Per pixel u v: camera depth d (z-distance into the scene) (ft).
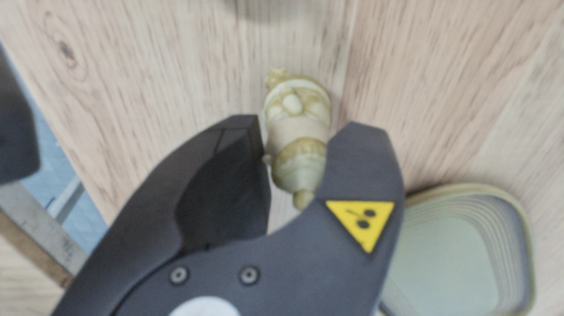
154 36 0.537
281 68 0.577
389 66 0.578
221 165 0.360
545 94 0.619
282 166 0.428
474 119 0.660
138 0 0.498
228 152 0.364
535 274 0.999
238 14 0.514
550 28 0.530
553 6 0.505
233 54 0.561
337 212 0.257
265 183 0.519
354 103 0.632
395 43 0.549
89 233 5.857
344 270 0.218
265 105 0.542
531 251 0.909
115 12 0.510
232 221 0.418
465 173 0.770
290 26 0.528
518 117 0.657
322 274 0.218
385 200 0.266
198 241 0.331
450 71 0.585
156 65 0.574
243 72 0.585
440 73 0.588
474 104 0.635
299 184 0.417
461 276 1.061
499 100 0.628
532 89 0.611
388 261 0.225
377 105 0.636
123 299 0.220
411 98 0.625
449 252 0.955
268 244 0.240
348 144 0.352
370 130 0.387
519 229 0.871
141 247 0.249
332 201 0.268
